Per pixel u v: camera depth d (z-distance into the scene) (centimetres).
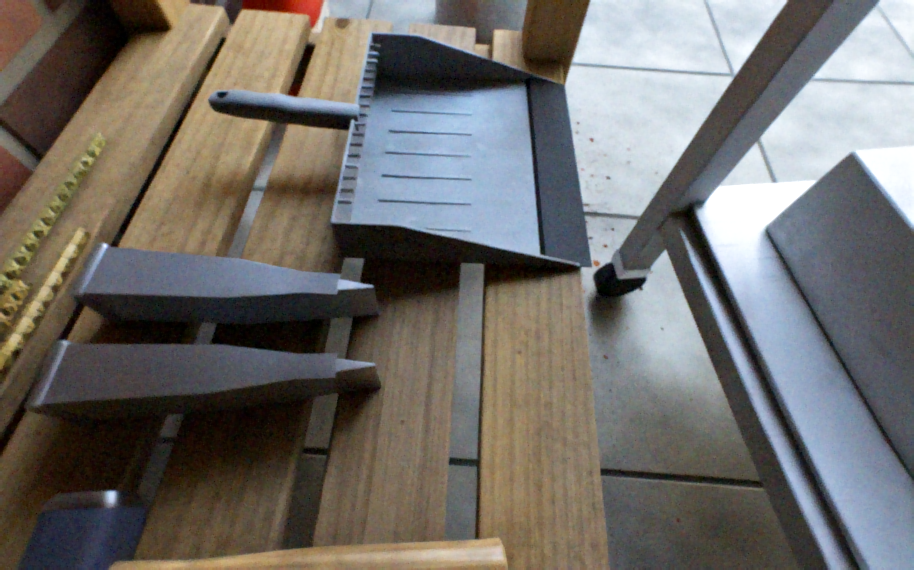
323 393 30.5
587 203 73.1
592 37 96.1
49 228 36.5
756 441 36.3
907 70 93.6
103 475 28.1
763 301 39.5
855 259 35.1
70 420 28.0
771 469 35.0
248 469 28.5
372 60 41.9
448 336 33.6
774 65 31.8
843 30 29.5
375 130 43.6
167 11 49.6
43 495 27.5
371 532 27.1
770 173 78.4
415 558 24.3
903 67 94.1
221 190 39.6
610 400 57.1
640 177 76.4
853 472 32.8
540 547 27.1
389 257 36.4
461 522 49.6
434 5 99.6
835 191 36.2
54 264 34.2
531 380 32.2
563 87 48.4
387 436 29.9
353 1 99.1
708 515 51.0
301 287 30.0
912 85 91.2
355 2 98.9
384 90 46.6
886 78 92.2
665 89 88.4
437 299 35.1
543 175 41.1
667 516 50.8
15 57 40.7
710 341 41.0
